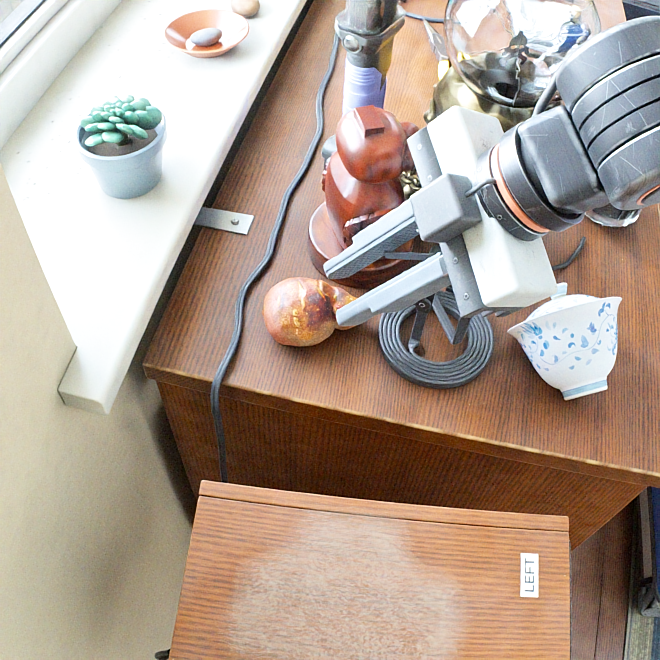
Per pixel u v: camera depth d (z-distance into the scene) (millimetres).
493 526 456
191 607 419
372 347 591
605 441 547
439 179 414
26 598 491
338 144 542
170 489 863
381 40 551
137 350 648
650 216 696
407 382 574
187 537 1008
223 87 691
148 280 548
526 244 421
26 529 477
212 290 620
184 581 428
